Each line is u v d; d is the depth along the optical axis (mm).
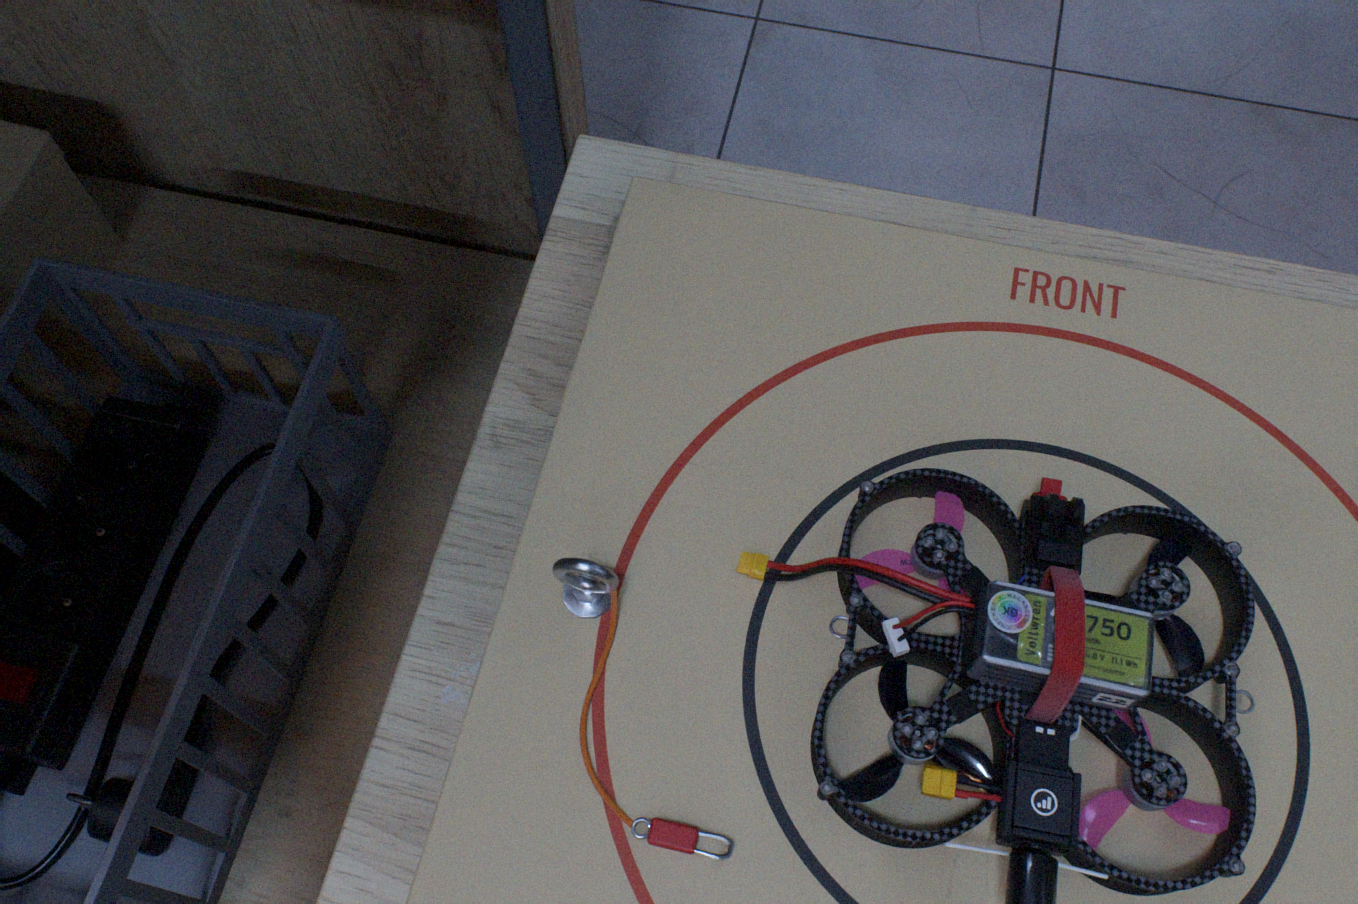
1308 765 461
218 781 728
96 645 738
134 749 737
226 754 735
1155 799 424
